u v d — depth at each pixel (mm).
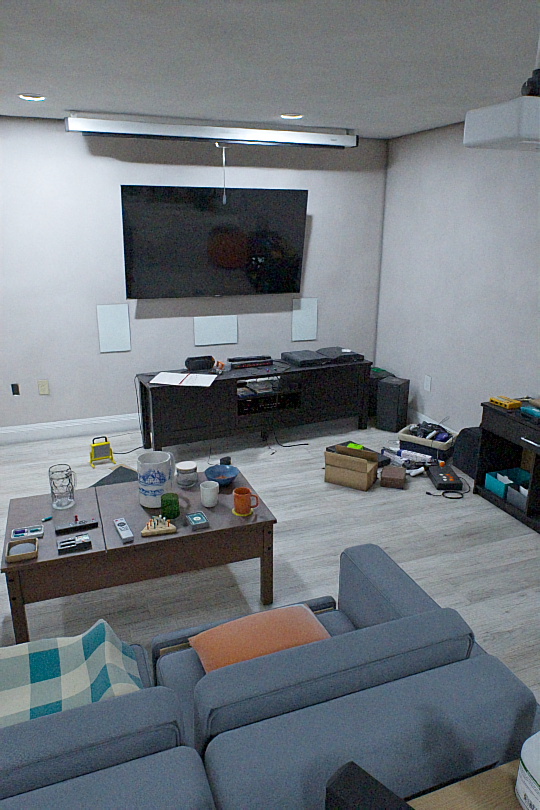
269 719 1064
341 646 1196
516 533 3250
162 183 4362
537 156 3440
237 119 3985
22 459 4210
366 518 3404
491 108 1446
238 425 4327
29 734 991
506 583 2799
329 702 1100
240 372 4340
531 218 3530
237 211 4419
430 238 4487
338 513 3460
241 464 4149
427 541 3163
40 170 4056
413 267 4738
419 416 4855
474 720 1074
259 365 4512
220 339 4867
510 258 3724
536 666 2276
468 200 4040
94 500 2656
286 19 2007
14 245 4132
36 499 2662
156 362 4738
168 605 2623
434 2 1843
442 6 1877
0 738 982
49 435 4587
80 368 4538
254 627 1700
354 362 4672
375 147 4873
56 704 1528
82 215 4232
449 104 3432
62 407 4575
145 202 4160
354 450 3883
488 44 2273
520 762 982
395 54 2417
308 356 4615
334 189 4852
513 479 3731
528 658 2318
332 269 5053
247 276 4680
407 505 3564
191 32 2152
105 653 1585
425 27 2080
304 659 1162
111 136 3821
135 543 2304
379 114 3765
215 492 2589
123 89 3095
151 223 4239
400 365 5067
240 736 1024
